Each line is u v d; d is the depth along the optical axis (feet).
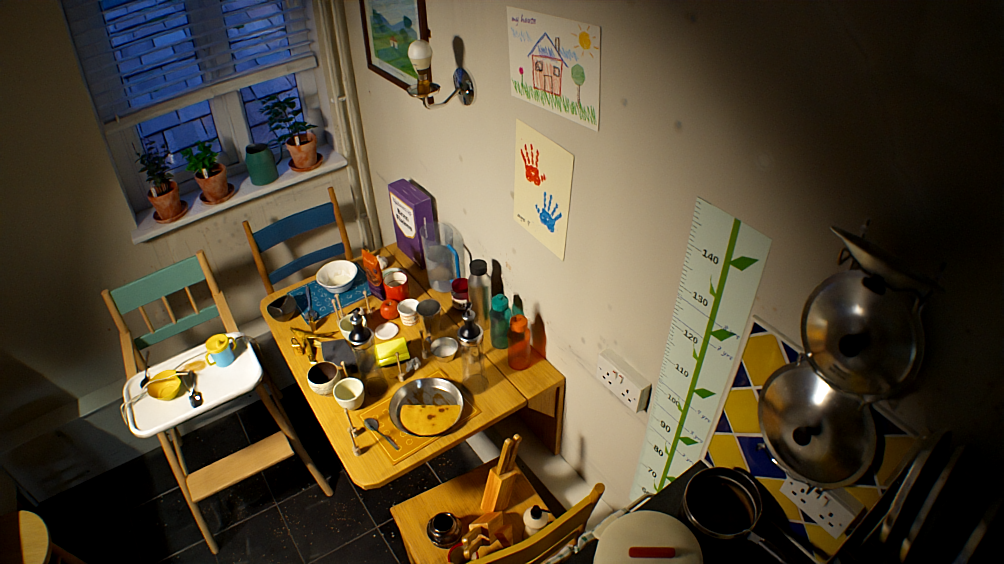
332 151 7.594
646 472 4.870
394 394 5.216
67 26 4.918
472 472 5.764
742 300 3.233
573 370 5.276
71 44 4.910
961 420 2.242
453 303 6.142
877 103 2.115
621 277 4.138
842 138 2.327
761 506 3.443
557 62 3.763
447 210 6.241
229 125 6.838
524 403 5.260
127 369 5.546
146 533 6.576
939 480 1.946
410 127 6.214
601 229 4.116
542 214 4.677
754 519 3.513
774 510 3.588
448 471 7.456
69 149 5.374
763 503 3.664
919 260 2.210
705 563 3.460
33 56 4.655
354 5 6.222
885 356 2.368
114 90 5.476
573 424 5.707
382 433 4.978
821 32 2.194
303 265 7.538
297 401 8.386
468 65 4.722
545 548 4.057
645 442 4.703
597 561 3.229
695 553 3.202
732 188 2.990
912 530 1.952
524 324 5.205
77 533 6.459
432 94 4.581
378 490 7.235
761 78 2.560
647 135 3.368
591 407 5.260
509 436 6.466
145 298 5.988
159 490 7.104
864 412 2.658
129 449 7.365
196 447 7.697
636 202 3.691
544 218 4.675
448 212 6.240
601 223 4.089
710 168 3.065
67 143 5.328
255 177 6.866
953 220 2.008
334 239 8.201
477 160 5.246
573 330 4.999
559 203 4.415
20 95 4.754
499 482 5.115
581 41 3.487
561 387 5.499
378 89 6.566
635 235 3.829
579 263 4.522
